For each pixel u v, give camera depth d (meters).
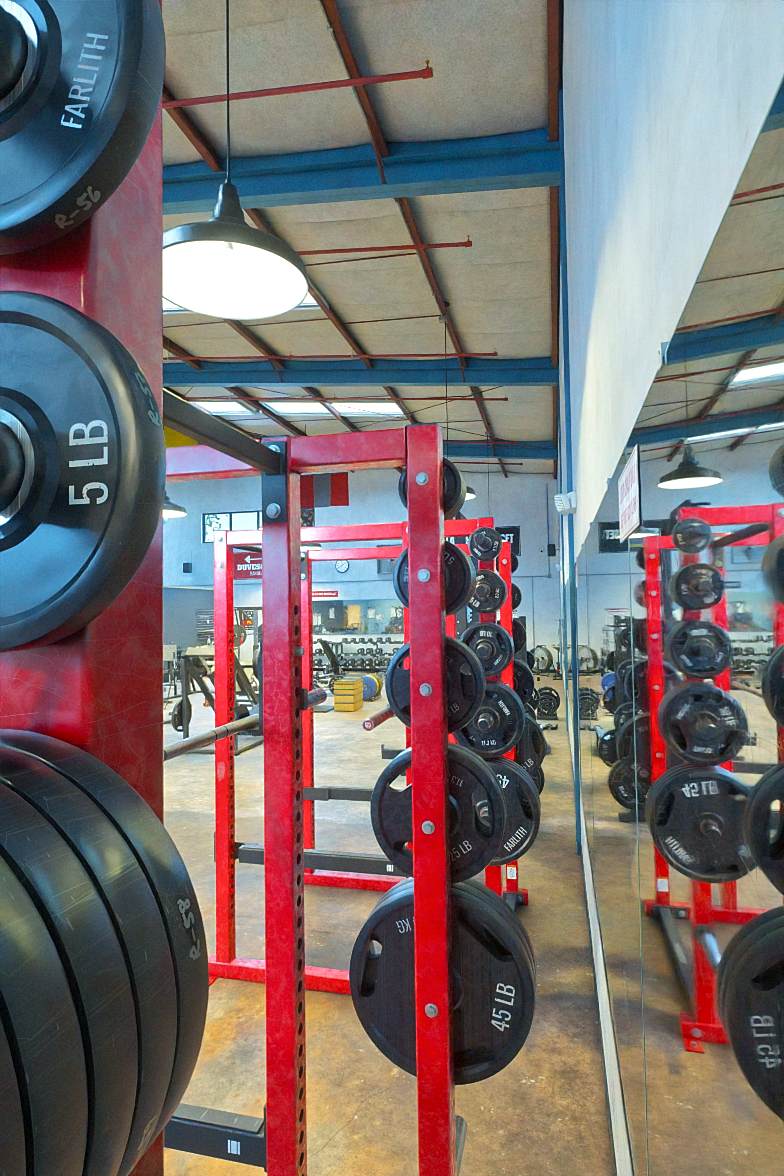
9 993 0.225
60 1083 0.231
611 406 1.582
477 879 4.528
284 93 4.720
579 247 2.923
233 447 1.367
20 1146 0.212
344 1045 2.819
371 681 13.500
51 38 0.348
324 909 4.108
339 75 4.965
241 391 13.272
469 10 4.288
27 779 0.302
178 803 6.454
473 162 5.483
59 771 0.324
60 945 0.252
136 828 0.320
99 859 0.289
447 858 1.506
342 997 3.169
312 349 10.573
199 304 3.181
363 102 4.991
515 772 2.857
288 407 14.321
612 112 1.388
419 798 1.498
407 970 1.585
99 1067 0.249
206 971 0.325
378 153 5.385
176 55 4.884
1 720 0.382
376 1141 2.306
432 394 12.381
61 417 0.342
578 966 3.410
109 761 0.384
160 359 0.444
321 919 3.975
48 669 0.376
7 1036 0.222
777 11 0.406
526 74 4.781
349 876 4.426
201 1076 2.644
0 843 0.261
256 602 21.173
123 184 0.410
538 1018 2.983
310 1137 2.328
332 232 7.060
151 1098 0.283
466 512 19.617
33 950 0.240
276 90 4.715
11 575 0.346
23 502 0.341
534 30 4.427
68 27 0.349
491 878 3.040
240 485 21.455
